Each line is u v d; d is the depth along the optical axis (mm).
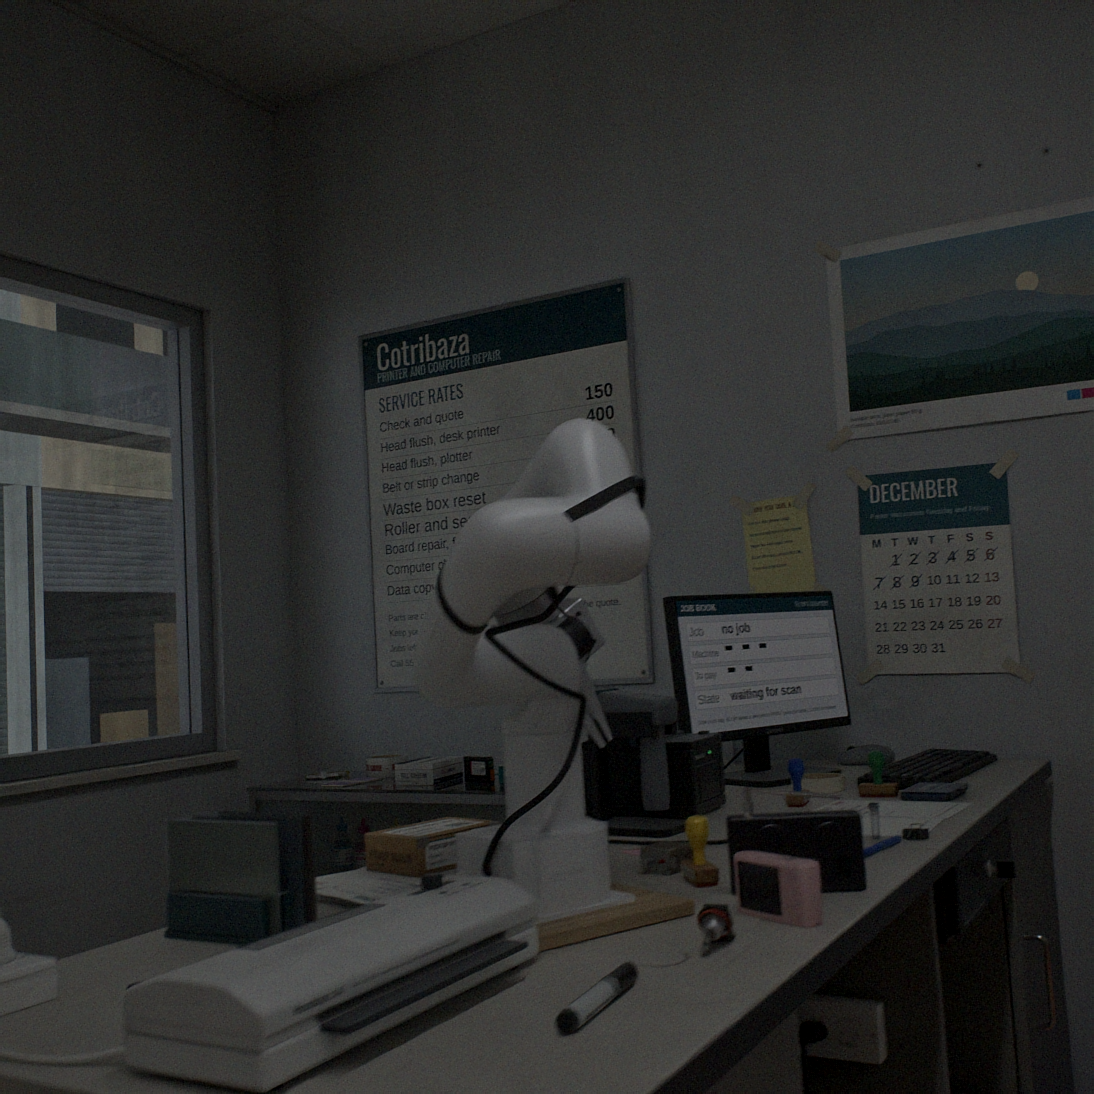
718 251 2759
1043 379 2394
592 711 1389
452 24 3064
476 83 3117
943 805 1816
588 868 1189
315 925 937
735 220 2742
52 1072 847
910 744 2495
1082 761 2332
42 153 2760
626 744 1873
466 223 3112
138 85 3032
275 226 3431
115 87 2966
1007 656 2405
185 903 1228
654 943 1107
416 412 3156
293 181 3416
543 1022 896
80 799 2687
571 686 1227
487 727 3010
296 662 3329
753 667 2262
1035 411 2396
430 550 3113
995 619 2419
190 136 3173
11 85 2704
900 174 2560
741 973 994
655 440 2816
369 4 2947
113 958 1167
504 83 3073
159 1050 810
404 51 3188
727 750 2693
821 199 2643
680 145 2819
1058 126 2407
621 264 2882
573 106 2969
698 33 2809
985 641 2427
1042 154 2419
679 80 2828
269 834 1192
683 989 959
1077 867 2328
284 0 2907
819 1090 1597
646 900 1217
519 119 3046
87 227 2852
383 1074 805
